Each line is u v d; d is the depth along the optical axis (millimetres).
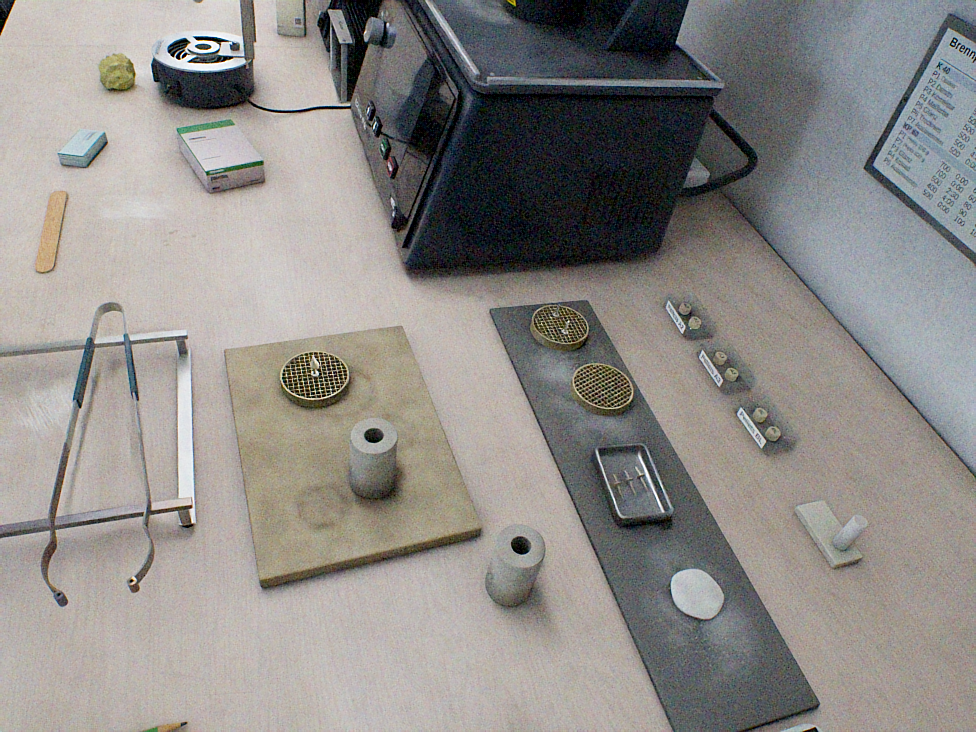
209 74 947
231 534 541
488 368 707
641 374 733
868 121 777
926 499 668
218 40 1030
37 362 630
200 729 443
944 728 511
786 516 630
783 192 916
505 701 484
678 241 919
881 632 561
